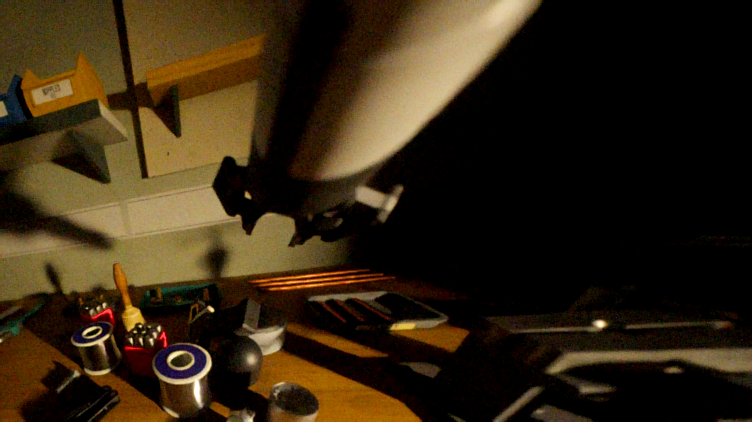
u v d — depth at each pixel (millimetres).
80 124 388
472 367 202
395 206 528
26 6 434
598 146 406
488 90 394
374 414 233
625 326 160
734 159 416
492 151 429
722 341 138
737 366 137
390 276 481
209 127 474
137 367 331
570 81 376
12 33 457
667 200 459
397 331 339
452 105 409
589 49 356
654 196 458
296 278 572
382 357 298
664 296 248
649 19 335
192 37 408
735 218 349
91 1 419
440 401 224
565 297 344
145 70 440
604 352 144
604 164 443
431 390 236
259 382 295
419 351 297
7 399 349
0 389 374
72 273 756
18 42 463
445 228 538
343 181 104
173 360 276
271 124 90
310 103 72
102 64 464
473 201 503
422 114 73
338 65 61
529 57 369
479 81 390
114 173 572
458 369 213
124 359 391
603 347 148
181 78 372
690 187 444
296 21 61
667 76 376
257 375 280
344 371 288
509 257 486
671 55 349
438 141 433
